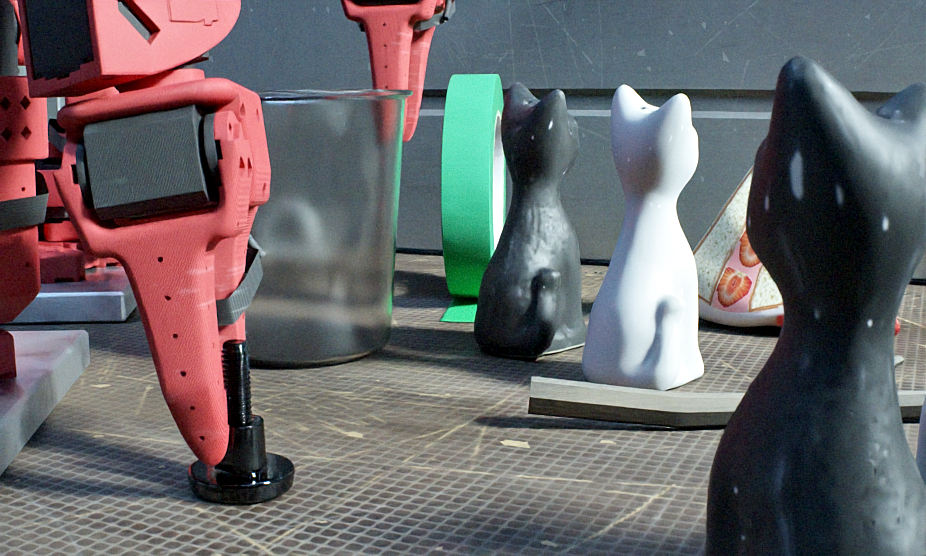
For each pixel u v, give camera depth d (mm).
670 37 674
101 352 469
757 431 180
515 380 421
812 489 170
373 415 376
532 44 715
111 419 368
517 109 456
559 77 710
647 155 388
